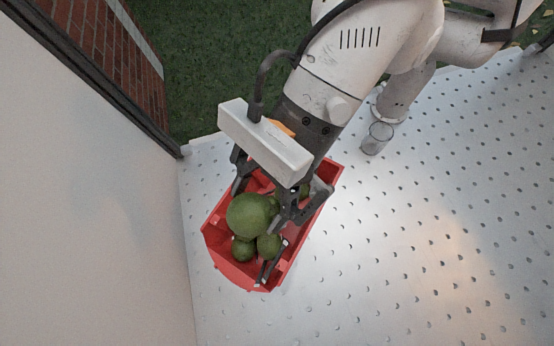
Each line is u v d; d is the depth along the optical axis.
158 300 0.422
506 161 0.635
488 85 0.745
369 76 0.176
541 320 0.486
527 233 0.557
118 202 0.394
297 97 0.191
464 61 0.465
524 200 0.589
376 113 0.718
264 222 0.274
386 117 0.707
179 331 0.459
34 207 0.255
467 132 0.680
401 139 0.686
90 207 0.331
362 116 0.729
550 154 0.635
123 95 0.467
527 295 0.506
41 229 0.255
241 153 0.303
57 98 0.331
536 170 0.619
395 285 0.531
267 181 0.628
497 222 0.572
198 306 0.542
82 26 1.000
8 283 0.212
